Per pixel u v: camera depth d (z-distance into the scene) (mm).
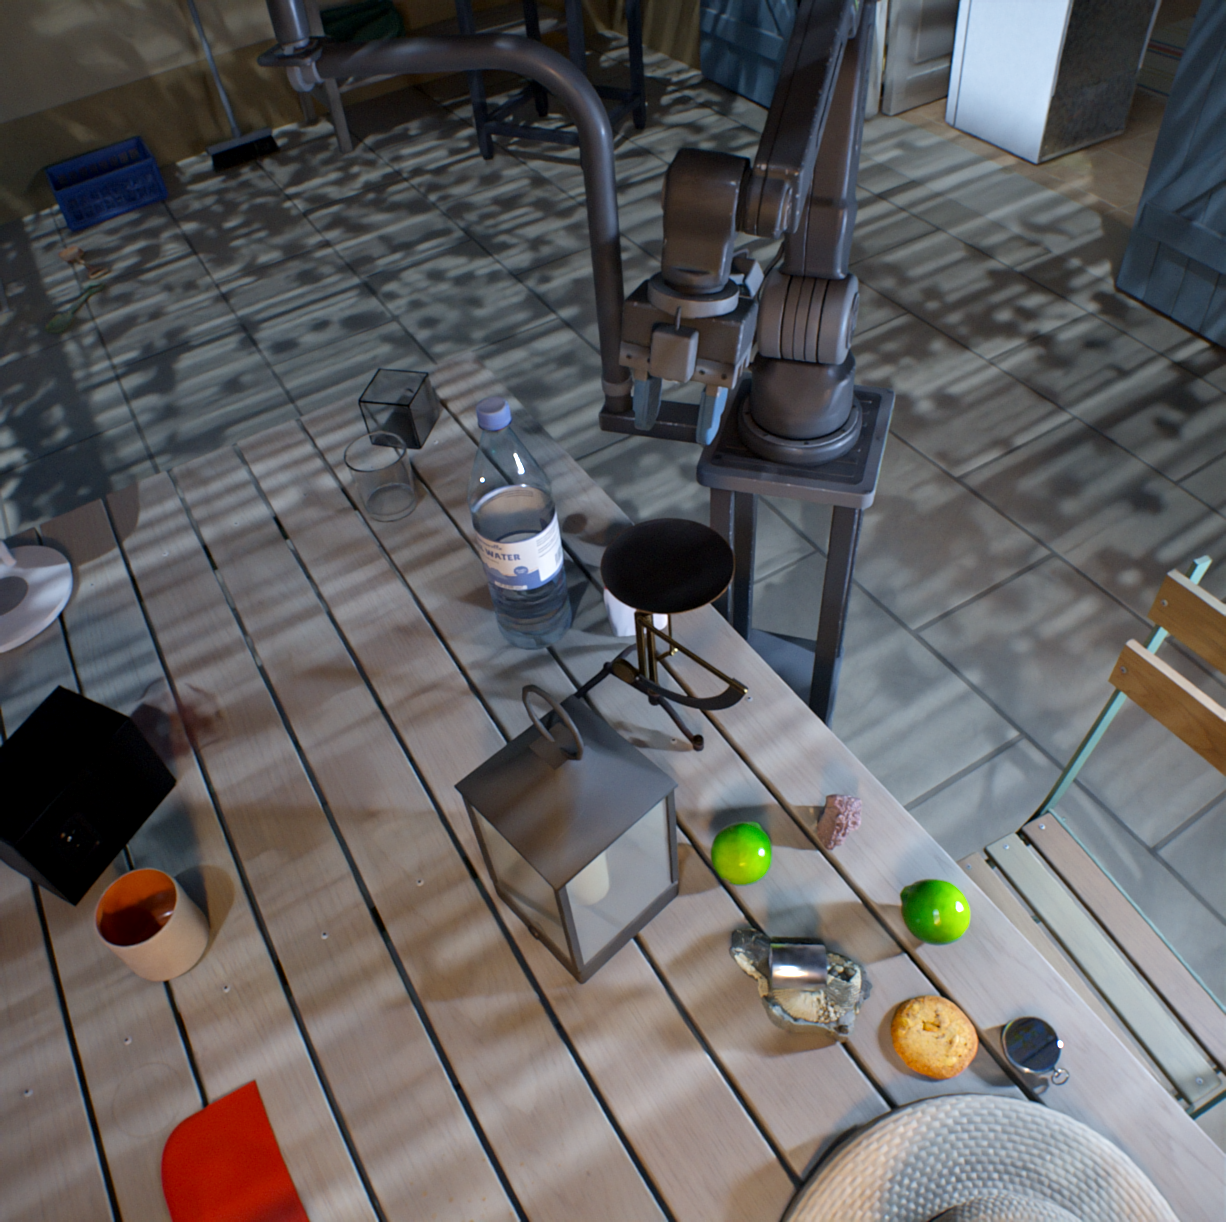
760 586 2183
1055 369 2612
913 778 1834
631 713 1070
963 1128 752
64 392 2944
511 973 891
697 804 989
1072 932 1159
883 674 1996
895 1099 793
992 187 3300
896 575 2172
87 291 3324
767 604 2146
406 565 1253
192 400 2848
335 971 906
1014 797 1788
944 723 1908
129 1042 873
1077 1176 723
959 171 3392
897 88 3659
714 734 1043
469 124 4005
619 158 3669
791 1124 788
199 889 973
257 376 2902
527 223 3387
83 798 942
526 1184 775
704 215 701
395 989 890
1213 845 1687
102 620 1233
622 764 765
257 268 3344
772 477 1052
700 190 692
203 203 3736
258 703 1123
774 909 910
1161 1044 1061
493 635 1162
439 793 1023
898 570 2182
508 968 895
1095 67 3218
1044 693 1933
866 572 2186
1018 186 3294
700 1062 827
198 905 961
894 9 3450
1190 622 996
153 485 1404
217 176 3896
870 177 3414
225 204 3706
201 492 1384
